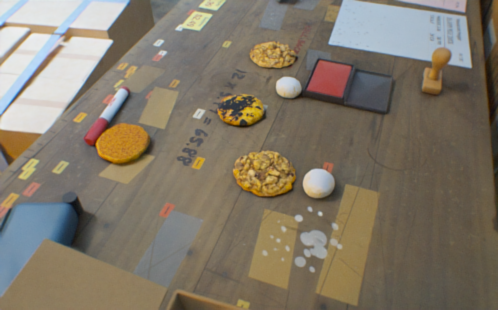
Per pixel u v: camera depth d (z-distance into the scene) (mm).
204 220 536
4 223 488
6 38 1442
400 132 659
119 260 494
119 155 599
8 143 1188
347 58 807
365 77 758
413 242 516
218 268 488
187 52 815
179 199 560
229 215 542
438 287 475
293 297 464
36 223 479
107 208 548
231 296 464
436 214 547
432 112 694
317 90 710
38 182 578
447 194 571
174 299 326
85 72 1343
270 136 649
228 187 575
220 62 792
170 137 645
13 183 576
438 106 706
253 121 662
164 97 714
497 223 539
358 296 466
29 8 1563
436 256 503
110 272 325
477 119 683
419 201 562
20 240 463
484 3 1063
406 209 552
